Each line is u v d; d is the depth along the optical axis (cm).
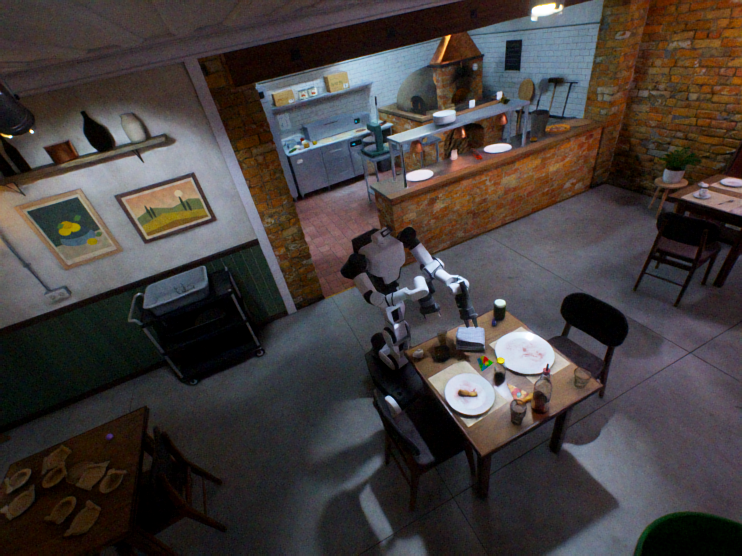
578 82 501.4
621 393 259.0
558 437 223.0
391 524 218.0
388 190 401.7
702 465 213.9
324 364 333.2
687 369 264.9
